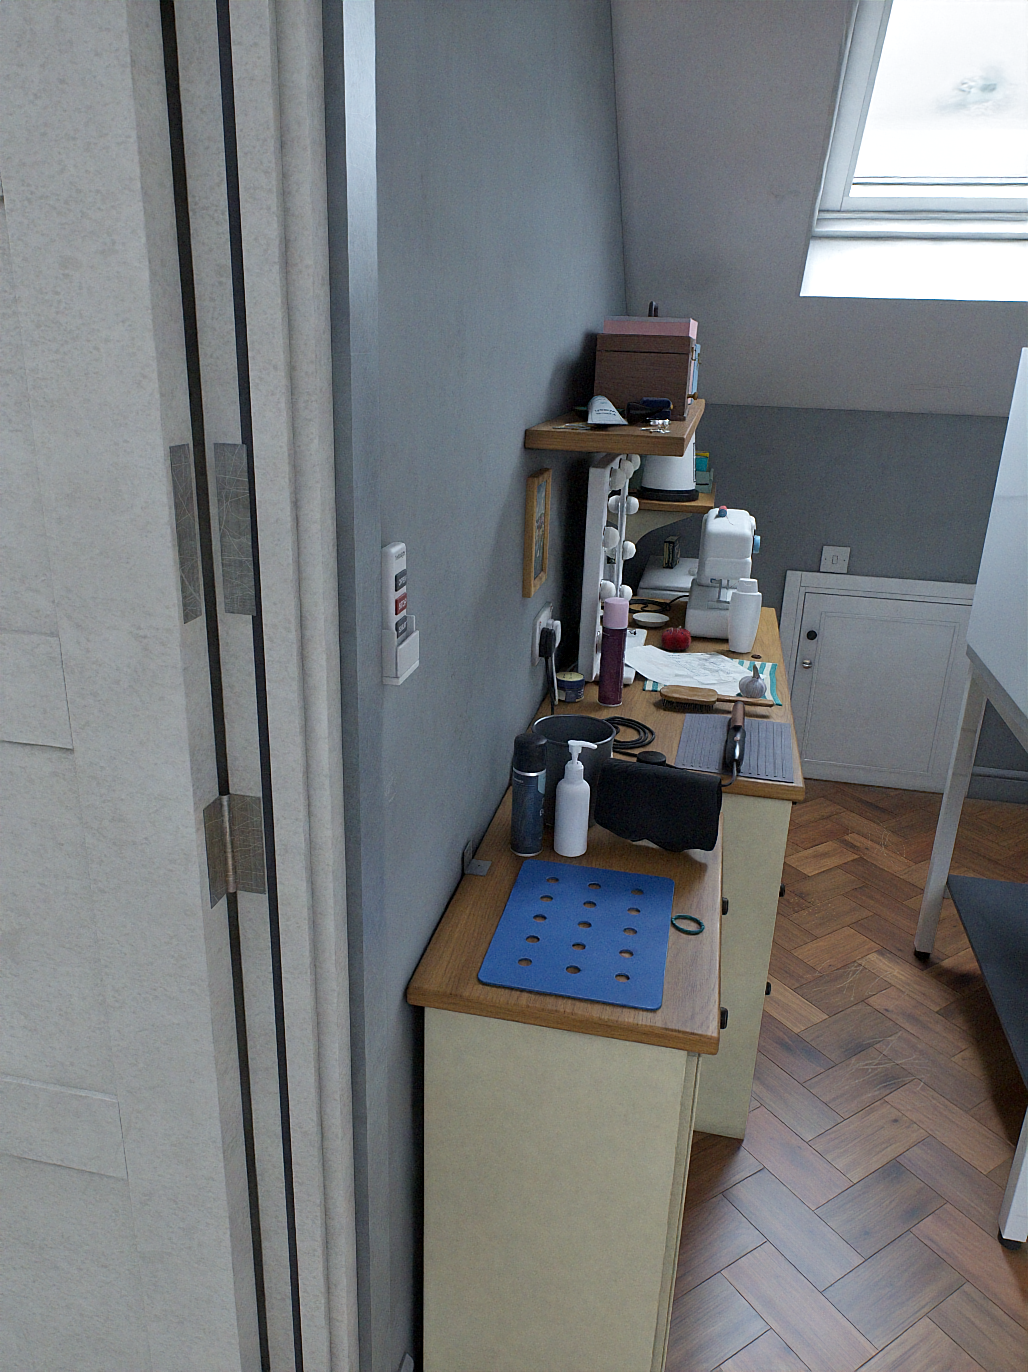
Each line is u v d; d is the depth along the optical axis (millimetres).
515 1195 1227
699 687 1988
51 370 729
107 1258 1052
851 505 3161
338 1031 942
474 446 1229
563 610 2145
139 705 808
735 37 1976
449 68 978
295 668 810
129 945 894
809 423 3109
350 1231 1046
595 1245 1225
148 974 901
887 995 2318
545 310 1598
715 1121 1880
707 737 1802
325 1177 1006
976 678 2172
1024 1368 1472
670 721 1880
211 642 905
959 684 3256
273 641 806
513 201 1303
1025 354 2001
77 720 826
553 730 1585
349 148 720
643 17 1966
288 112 684
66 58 655
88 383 726
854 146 2461
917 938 2461
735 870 1702
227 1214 982
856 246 2657
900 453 3081
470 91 1057
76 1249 1057
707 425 3177
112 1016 927
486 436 1286
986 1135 1911
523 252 1393
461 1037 1165
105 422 734
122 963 903
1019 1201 1633
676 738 1799
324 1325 1061
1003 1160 1852
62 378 729
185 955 885
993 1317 1549
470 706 1351
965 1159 1852
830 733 3403
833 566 3226
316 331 731
